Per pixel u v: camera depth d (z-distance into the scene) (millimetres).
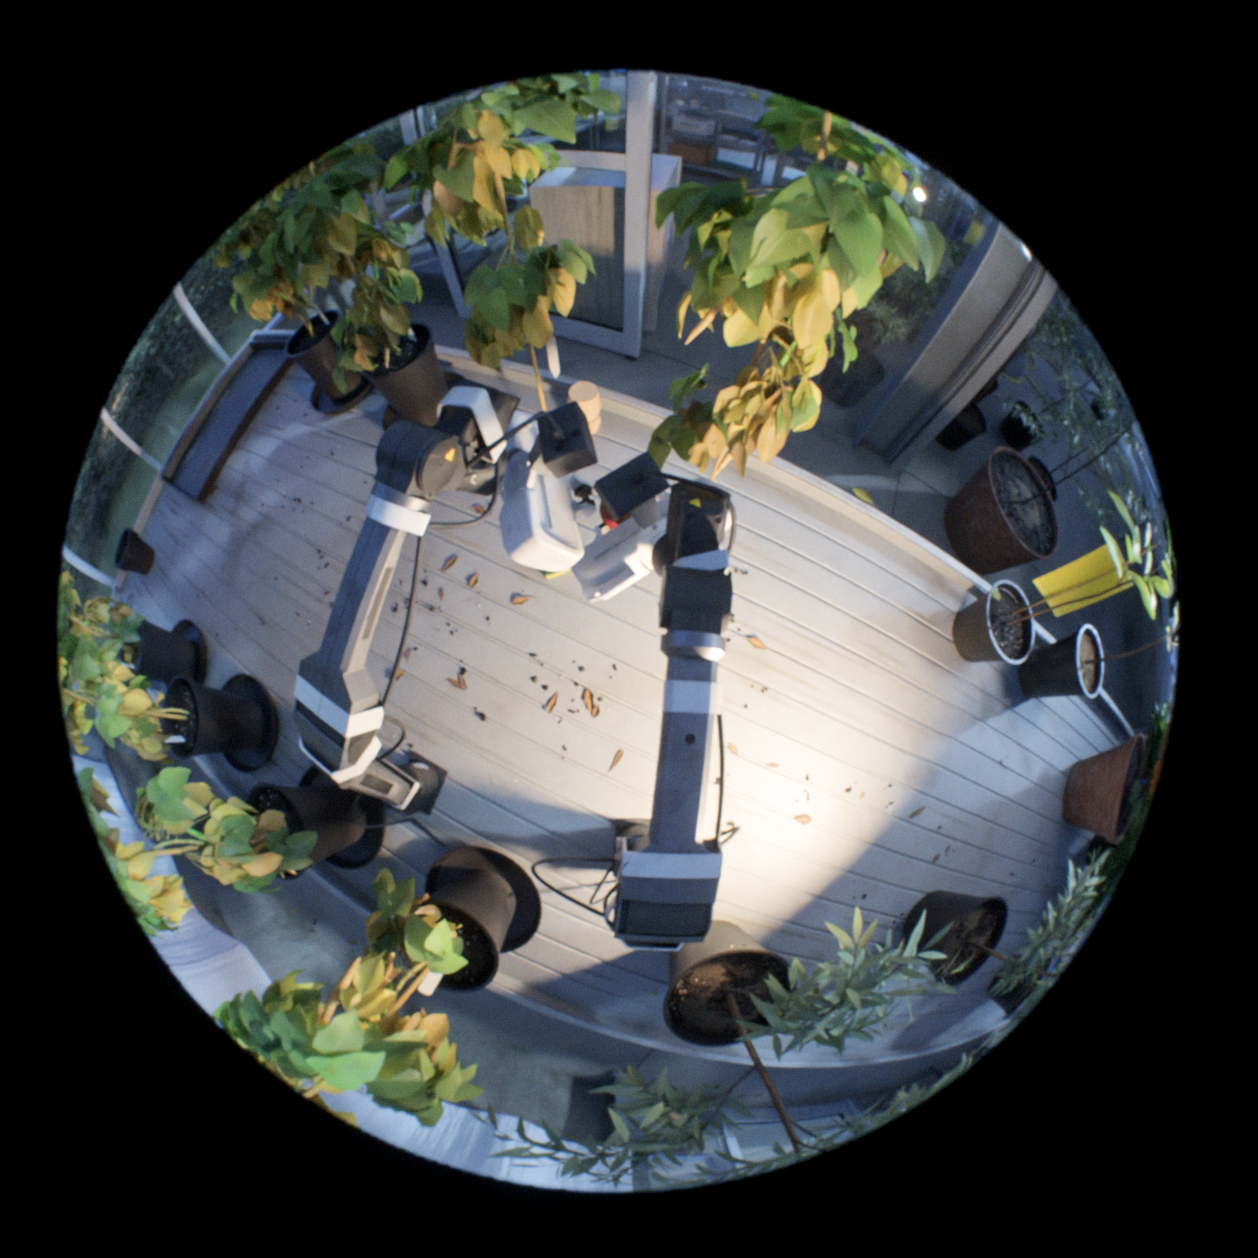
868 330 1678
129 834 735
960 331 967
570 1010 654
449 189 242
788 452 1746
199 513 892
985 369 963
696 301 343
